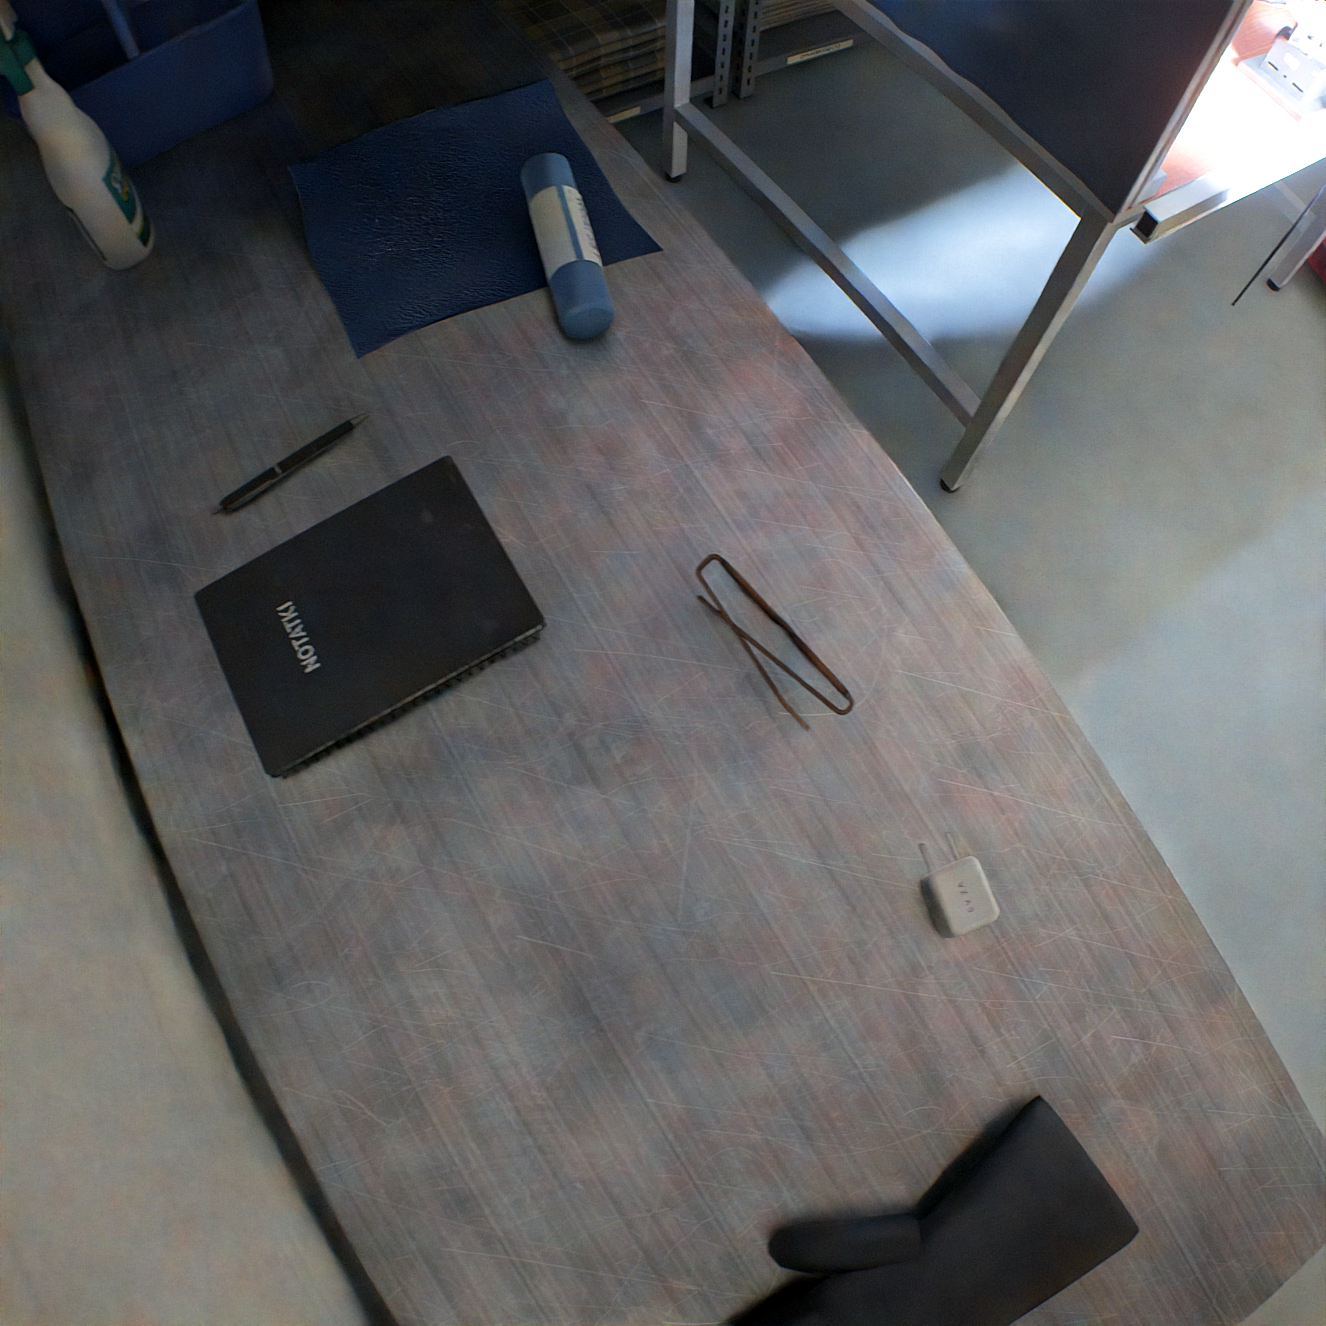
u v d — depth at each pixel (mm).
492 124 766
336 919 554
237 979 541
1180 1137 510
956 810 578
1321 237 1666
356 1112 518
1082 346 1780
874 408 1718
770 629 615
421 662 594
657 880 564
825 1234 474
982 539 1634
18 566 575
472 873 564
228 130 774
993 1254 465
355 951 548
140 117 715
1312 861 1448
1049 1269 462
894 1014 539
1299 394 1765
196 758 585
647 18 1713
